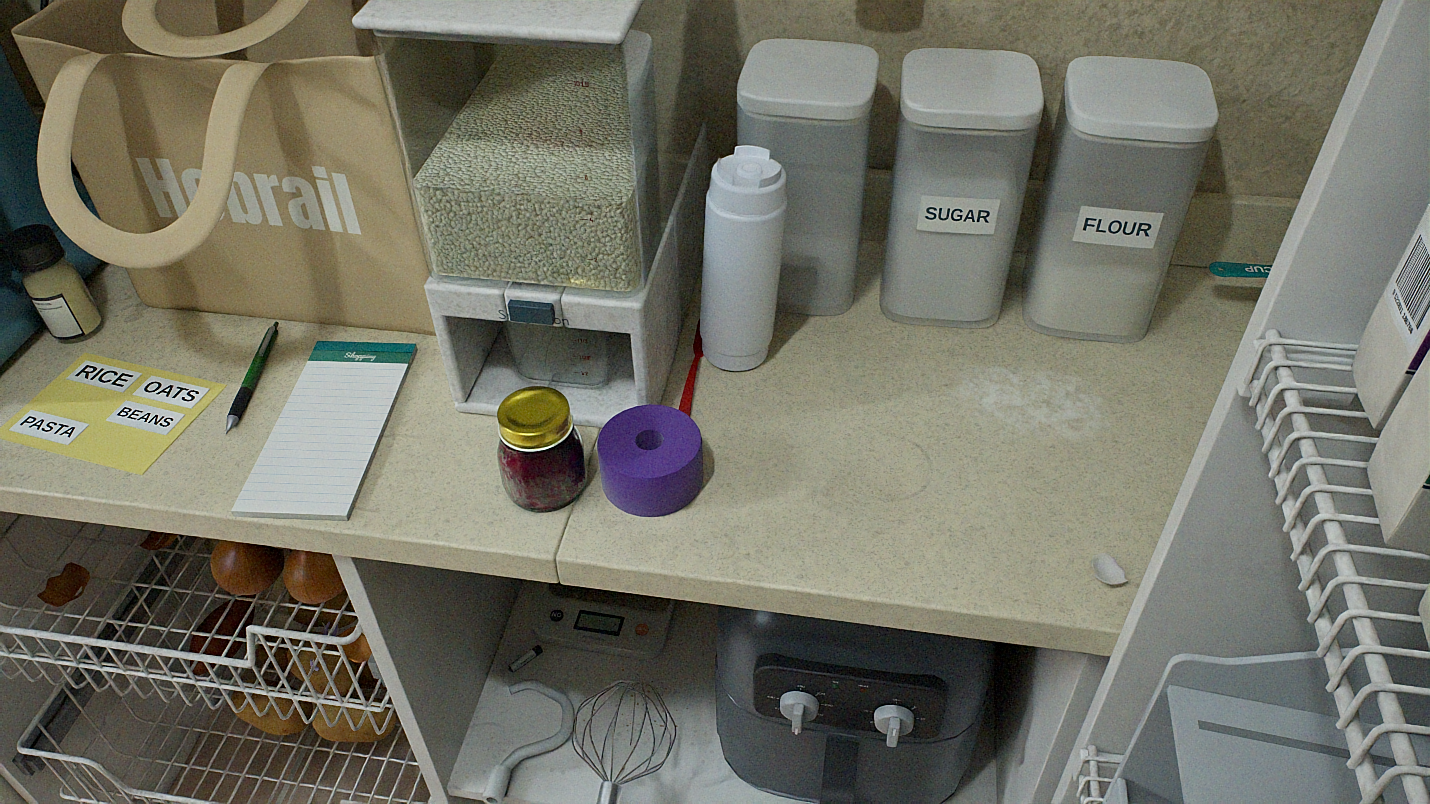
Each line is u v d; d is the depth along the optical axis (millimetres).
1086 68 875
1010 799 1049
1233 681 646
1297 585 651
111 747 1462
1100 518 810
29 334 974
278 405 920
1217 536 635
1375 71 439
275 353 970
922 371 934
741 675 990
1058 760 897
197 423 906
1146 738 702
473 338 900
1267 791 613
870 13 935
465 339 883
